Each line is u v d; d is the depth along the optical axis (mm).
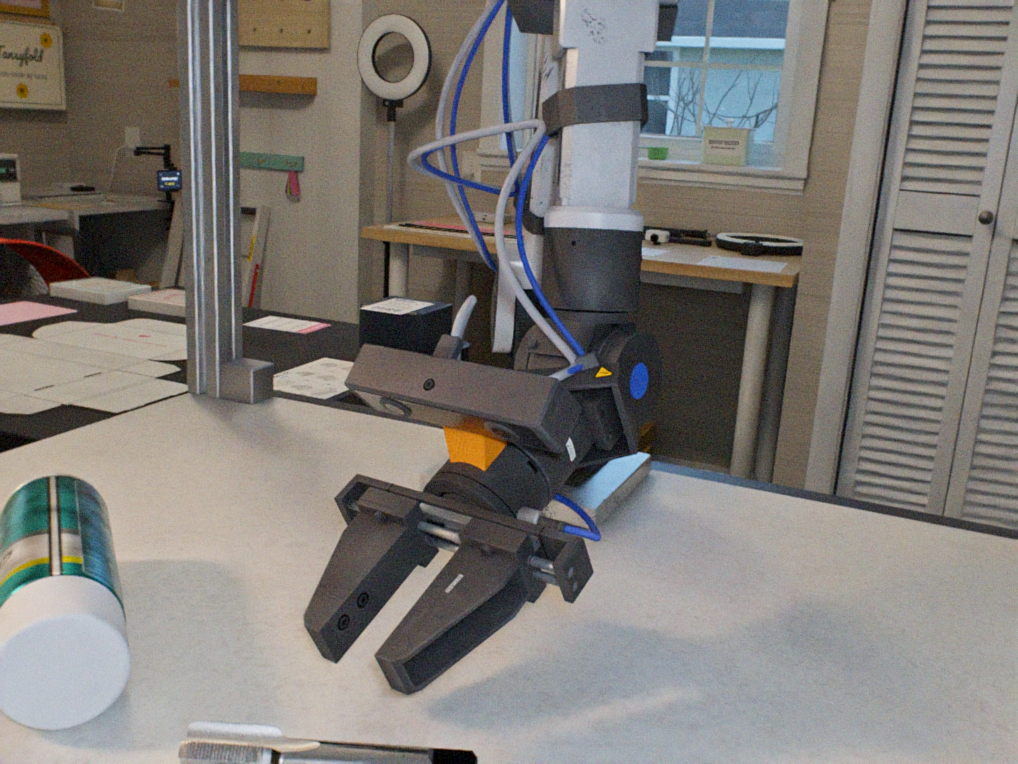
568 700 520
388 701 510
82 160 3996
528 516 510
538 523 509
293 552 673
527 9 596
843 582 675
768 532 752
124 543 672
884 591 665
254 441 887
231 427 922
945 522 799
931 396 2229
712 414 3167
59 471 792
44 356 1509
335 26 3302
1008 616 640
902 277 2200
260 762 424
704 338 3126
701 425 3190
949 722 520
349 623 492
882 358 2246
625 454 568
